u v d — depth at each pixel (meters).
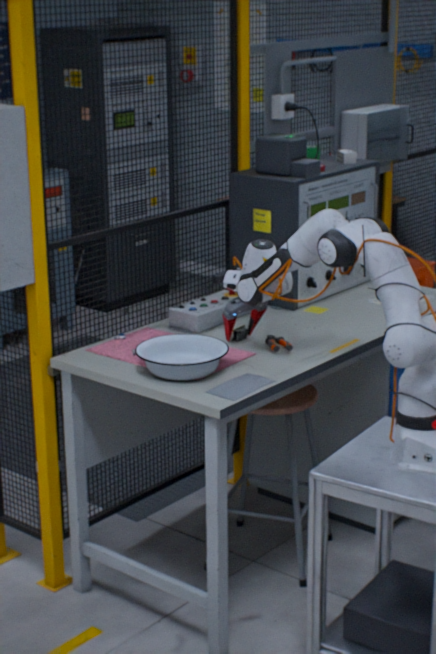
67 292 6.357
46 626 3.536
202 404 3.122
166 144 6.833
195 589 3.390
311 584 3.105
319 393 4.072
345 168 4.067
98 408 3.628
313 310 3.961
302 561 3.732
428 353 2.925
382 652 3.122
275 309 3.980
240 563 3.899
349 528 4.134
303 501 4.245
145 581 3.507
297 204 3.858
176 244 7.163
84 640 3.458
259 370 3.378
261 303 3.566
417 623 3.073
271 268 3.245
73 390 3.511
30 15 3.226
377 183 4.231
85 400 3.575
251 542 4.041
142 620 3.564
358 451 3.135
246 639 3.457
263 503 4.334
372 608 3.147
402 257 2.972
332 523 4.173
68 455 3.590
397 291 2.947
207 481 3.209
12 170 3.285
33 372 3.540
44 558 3.736
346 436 4.039
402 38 5.795
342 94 4.502
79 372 3.428
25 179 3.329
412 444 3.007
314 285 3.989
